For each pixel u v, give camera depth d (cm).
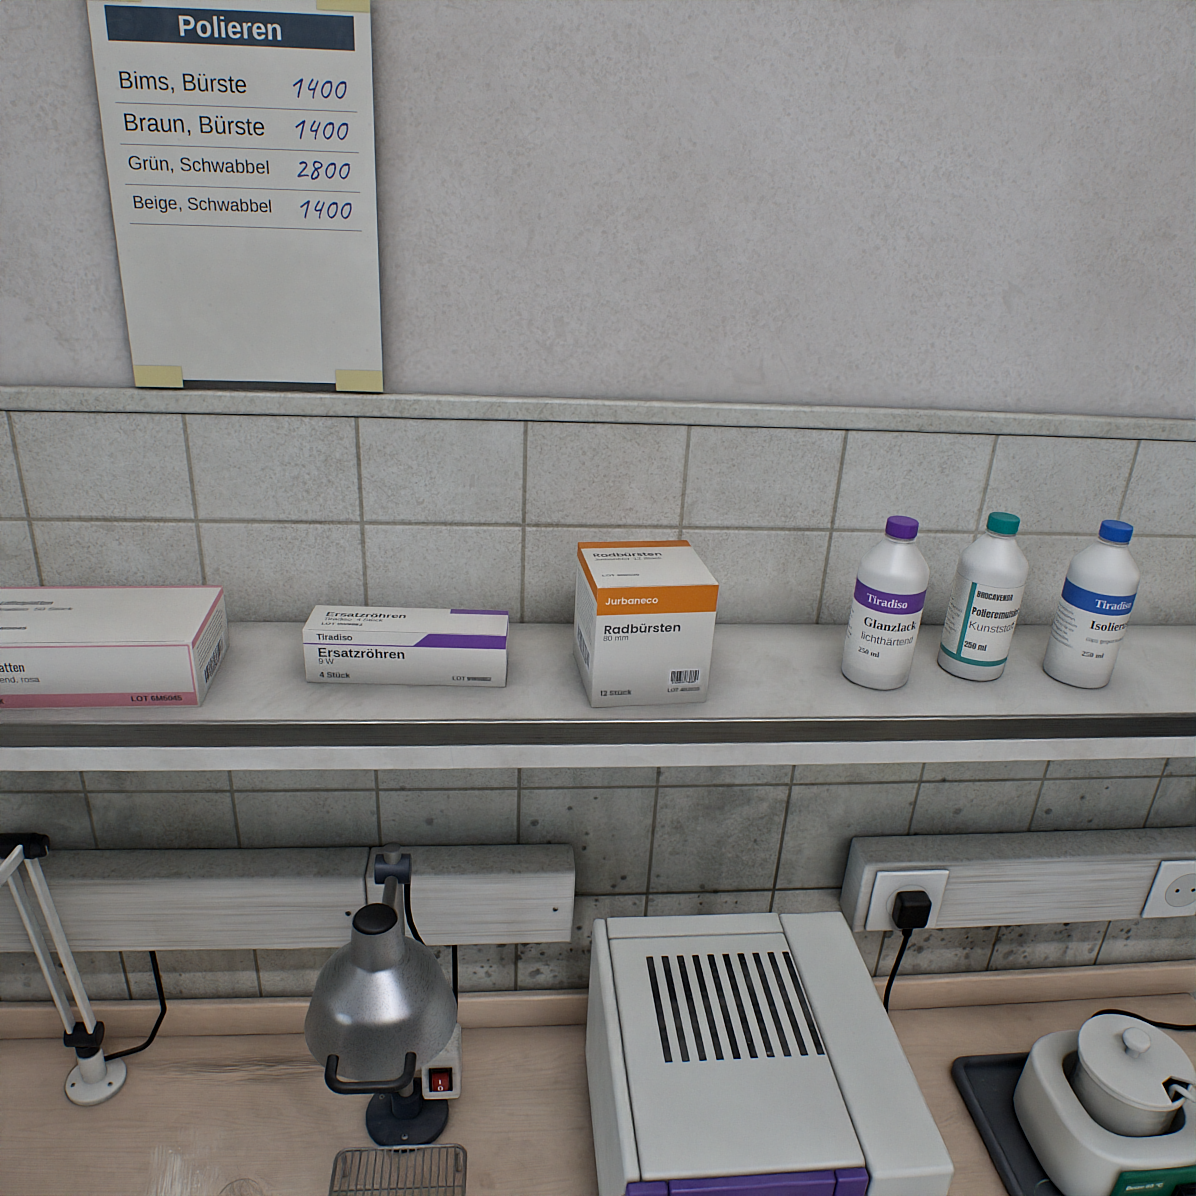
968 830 112.1
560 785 104.0
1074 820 113.1
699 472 90.7
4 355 81.3
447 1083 97.6
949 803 110.2
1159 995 125.1
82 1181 95.2
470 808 104.2
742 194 81.6
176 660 75.9
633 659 79.8
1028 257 85.9
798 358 87.9
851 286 85.6
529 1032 115.7
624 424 88.2
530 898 103.3
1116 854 109.2
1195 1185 93.7
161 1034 111.5
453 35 74.6
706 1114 82.7
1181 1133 95.9
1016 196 83.6
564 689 83.6
